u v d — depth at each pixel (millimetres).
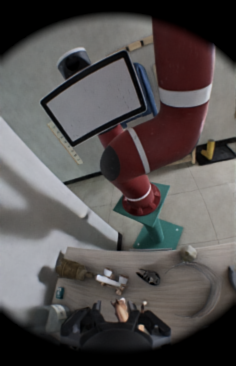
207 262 250
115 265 364
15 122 1547
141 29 673
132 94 252
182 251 284
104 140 328
